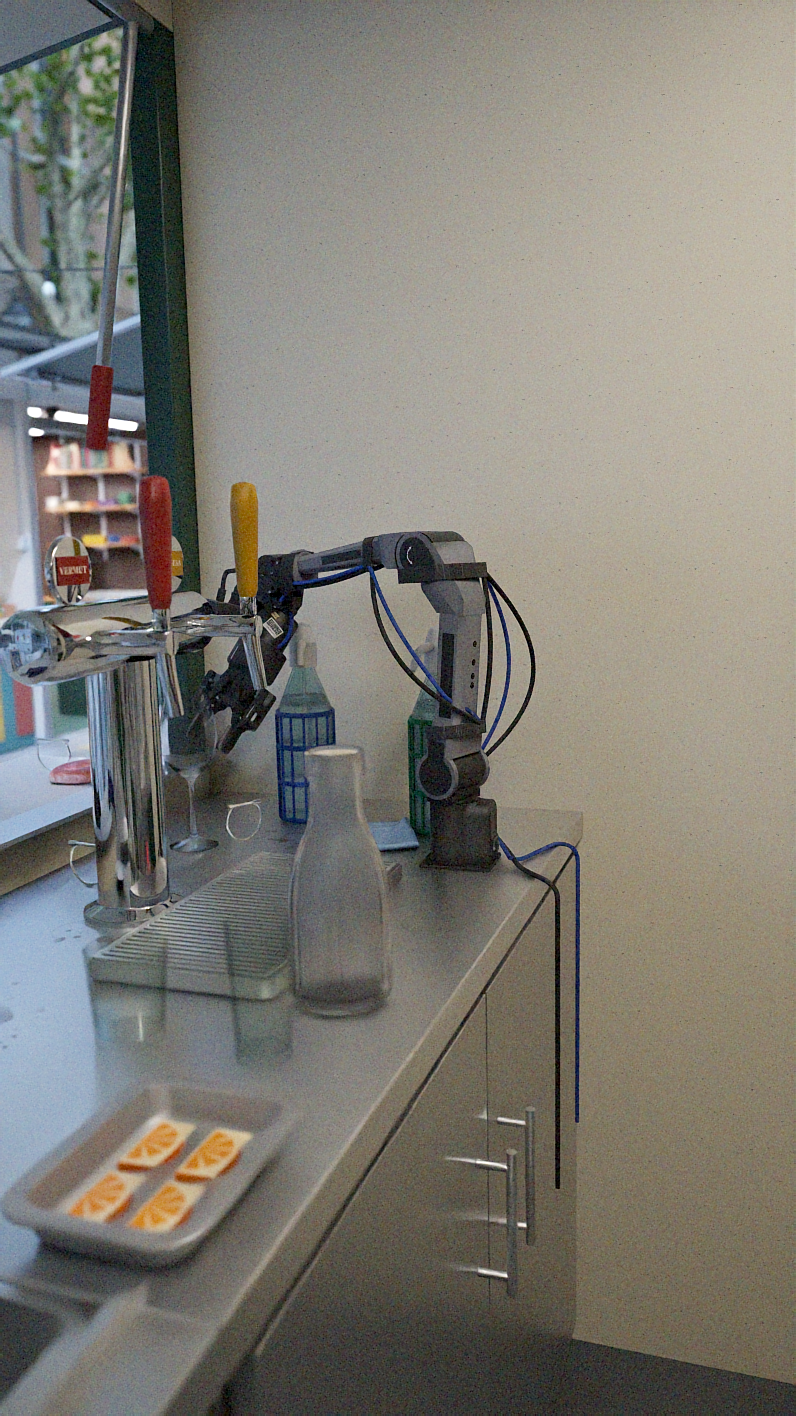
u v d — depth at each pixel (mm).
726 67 1546
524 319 1683
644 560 1682
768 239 1562
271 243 1789
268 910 1267
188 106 1797
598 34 1590
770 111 1537
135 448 10631
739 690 1667
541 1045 1546
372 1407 917
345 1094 898
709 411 1621
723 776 1694
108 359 1787
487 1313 1289
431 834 1502
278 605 1628
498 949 1253
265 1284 694
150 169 1770
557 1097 1464
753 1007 1733
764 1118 1754
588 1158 1858
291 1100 829
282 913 1253
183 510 1860
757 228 1564
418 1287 1029
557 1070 1458
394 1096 921
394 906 1342
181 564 1395
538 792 1789
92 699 1275
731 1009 1744
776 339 1578
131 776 1281
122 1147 814
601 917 1787
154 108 1753
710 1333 1837
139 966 1115
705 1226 1812
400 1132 965
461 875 1455
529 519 1726
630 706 1722
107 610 1226
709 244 1587
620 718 1729
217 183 1802
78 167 18778
